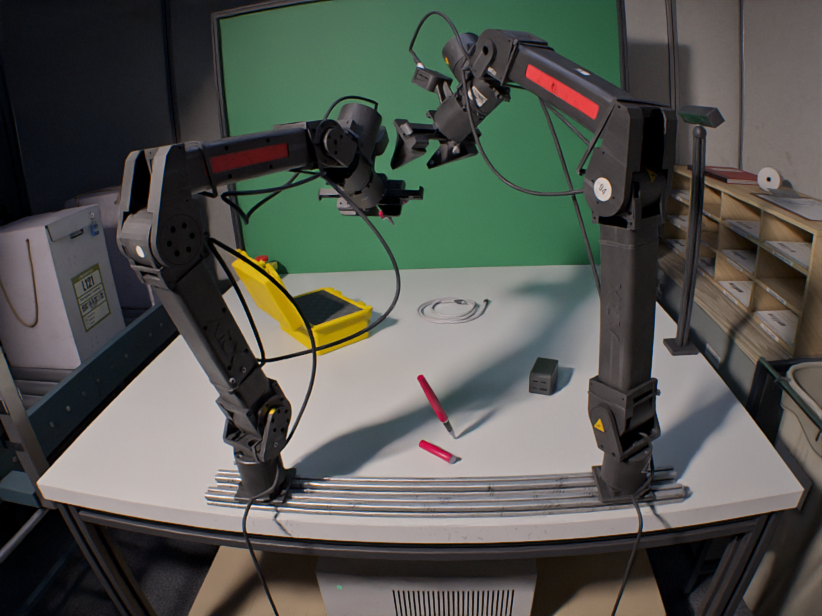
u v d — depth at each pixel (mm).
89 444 782
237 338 562
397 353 1056
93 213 1309
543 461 713
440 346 1074
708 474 636
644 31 1666
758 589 942
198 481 703
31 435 827
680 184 1831
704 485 617
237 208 517
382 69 1340
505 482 650
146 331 1527
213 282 522
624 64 1260
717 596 685
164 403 910
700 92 1728
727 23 1599
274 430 618
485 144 1400
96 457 749
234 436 644
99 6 1764
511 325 1147
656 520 592
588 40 1258
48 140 2018
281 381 974
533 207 1457
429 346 1077
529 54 553
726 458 659
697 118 788
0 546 1484
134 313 1677
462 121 699
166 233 445
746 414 749
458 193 1460
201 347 536
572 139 1372
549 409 833
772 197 1210
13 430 791
